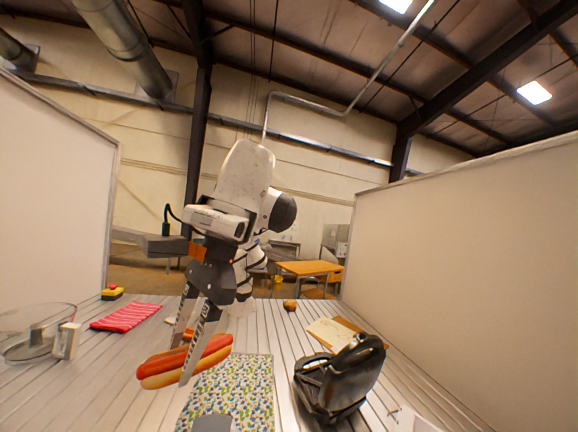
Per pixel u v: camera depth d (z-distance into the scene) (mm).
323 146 6700
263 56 5559
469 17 3728
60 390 385
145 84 4840
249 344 695
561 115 5684
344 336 834
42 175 558
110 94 5004
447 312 608
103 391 411
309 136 6850
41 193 562
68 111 597
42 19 4481
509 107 5932
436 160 8528
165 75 5114
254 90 6252
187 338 653
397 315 815
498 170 515
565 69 4191
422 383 588
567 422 295
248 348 671
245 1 4153
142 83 4802
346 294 1256
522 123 6461
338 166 7221
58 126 585
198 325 209
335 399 372
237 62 5892
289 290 3626
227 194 227
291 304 1032
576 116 5502
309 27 4576
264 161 253
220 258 228
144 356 549
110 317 691
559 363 339
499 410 422
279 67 5894
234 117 6142
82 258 759
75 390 394
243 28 4663
